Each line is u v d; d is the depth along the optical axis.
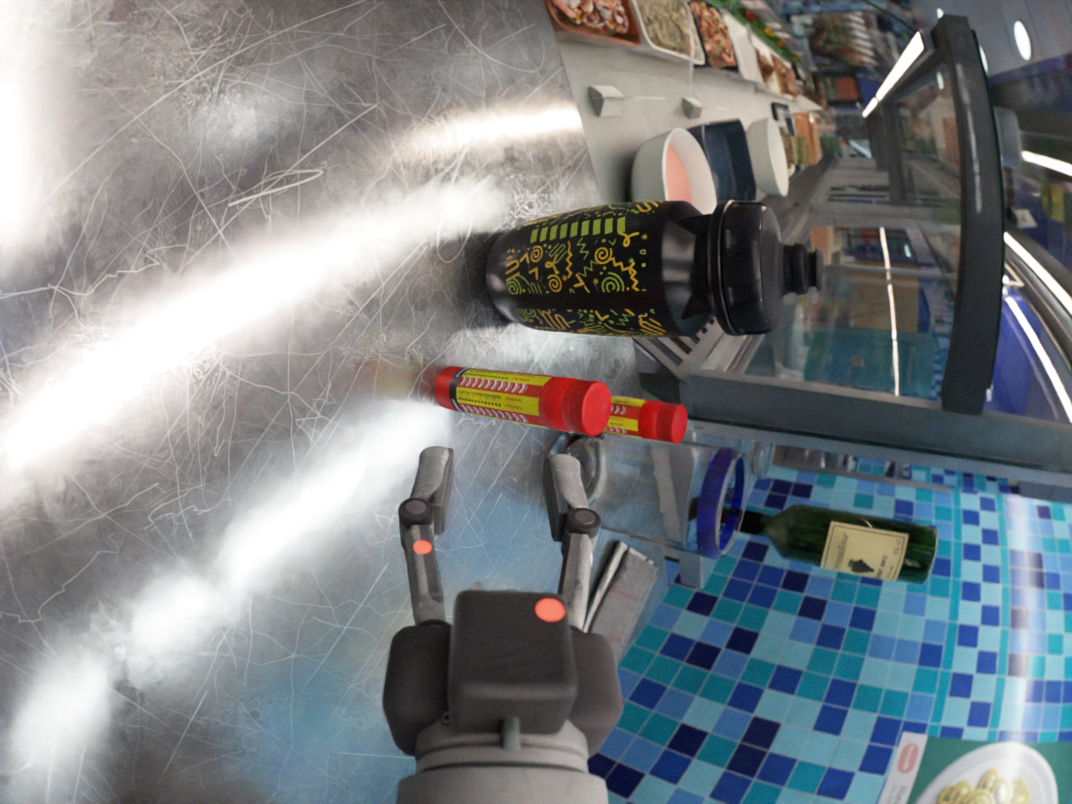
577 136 0.345
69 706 0.105
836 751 0.919
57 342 0.117
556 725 0.077
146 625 0.149
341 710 0.234
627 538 0.478
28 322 0.104
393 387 0.251
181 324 0.161
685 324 0.226
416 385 0.262
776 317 0.209
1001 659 0.803
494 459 0.316
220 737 0.171
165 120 0.134
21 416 0.105
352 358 0.230
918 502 1.601
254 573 0.195
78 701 0.110
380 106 0.216
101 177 0.119
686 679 1.381
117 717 0.126
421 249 0.253
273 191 0.183
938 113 0.320
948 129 0.309
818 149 1.461
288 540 0.210
